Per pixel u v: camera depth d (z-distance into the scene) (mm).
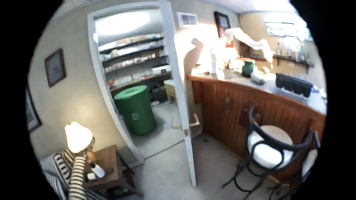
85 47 632
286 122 497
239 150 1088
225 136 1277
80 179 496
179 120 2245
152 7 825
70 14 359
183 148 1523
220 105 1201
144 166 1286
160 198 824
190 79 1236
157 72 2752
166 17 316
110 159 776
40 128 427
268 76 781
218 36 1336
